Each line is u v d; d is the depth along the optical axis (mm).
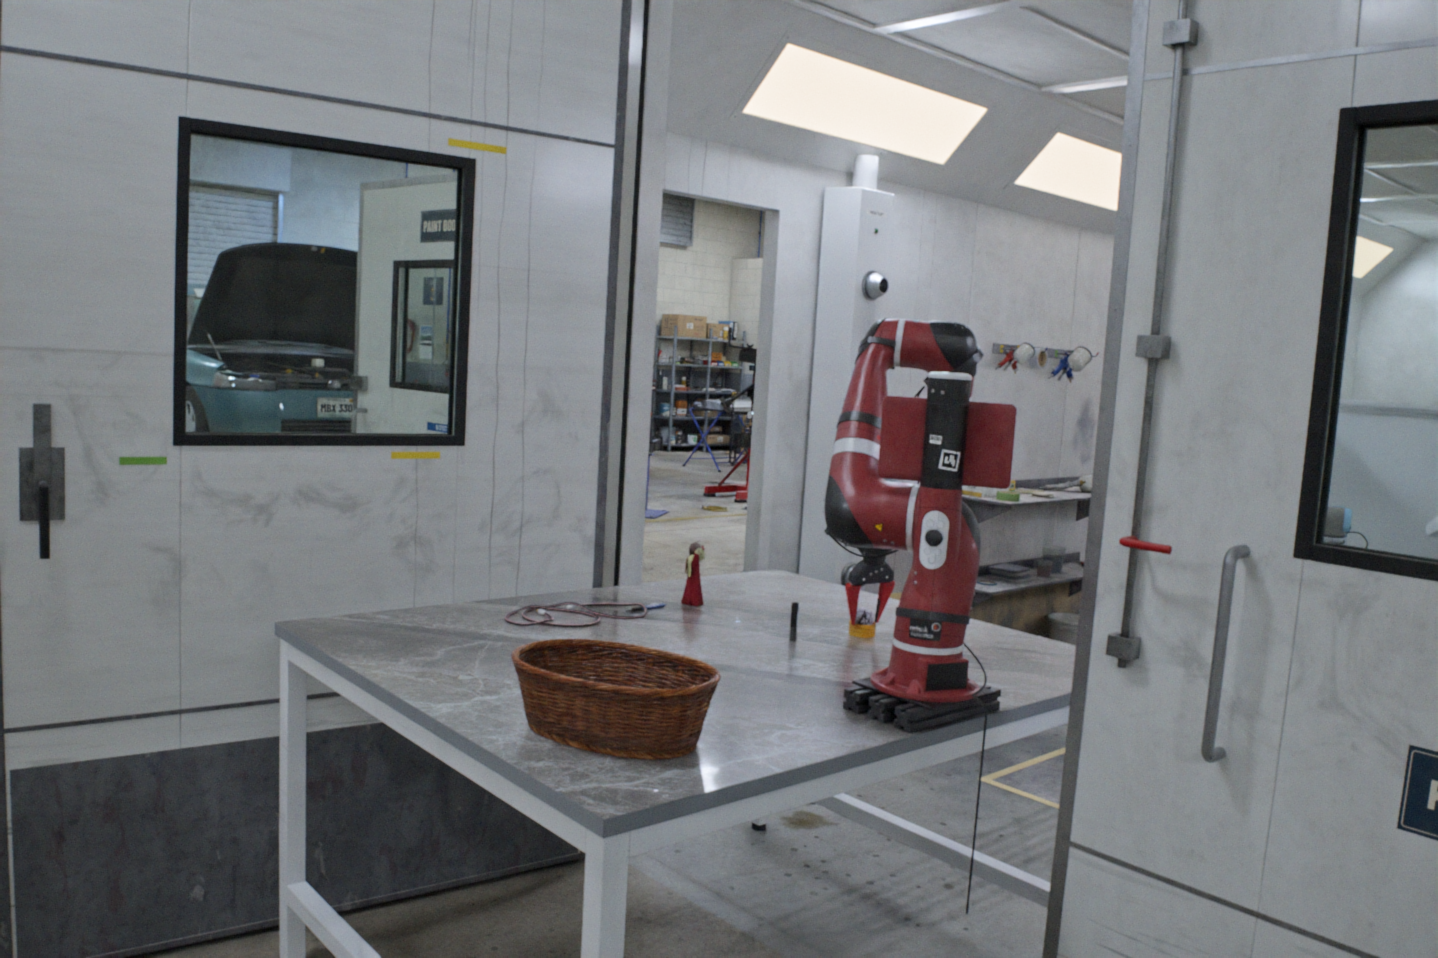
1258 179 1904
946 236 5177
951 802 3995
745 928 3025
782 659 2549
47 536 2393
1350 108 1787
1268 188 1892
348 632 2549
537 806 1778
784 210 4475
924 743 2099
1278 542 1901
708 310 17911
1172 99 1987
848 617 3006
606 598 3061
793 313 4578
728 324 17827
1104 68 4388
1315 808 1865
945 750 2162
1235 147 1930
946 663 2158
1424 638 1737
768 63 3980
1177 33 1963
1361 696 1808
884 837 3666
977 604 5366
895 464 2230
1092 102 4955
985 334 5469
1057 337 5899
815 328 4674
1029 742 4692
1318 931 1864
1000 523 5752
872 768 2024
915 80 4397
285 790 2611
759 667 2472
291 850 2630
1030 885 2884
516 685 2236
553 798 1724
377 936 2860
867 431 2343
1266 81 1886
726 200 4278
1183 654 2031
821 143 4459
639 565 3394
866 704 2196
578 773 1794
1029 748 4616
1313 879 1869
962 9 3746
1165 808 2063
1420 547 4093
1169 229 2024
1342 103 1798
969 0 3683
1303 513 1866
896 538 2251
